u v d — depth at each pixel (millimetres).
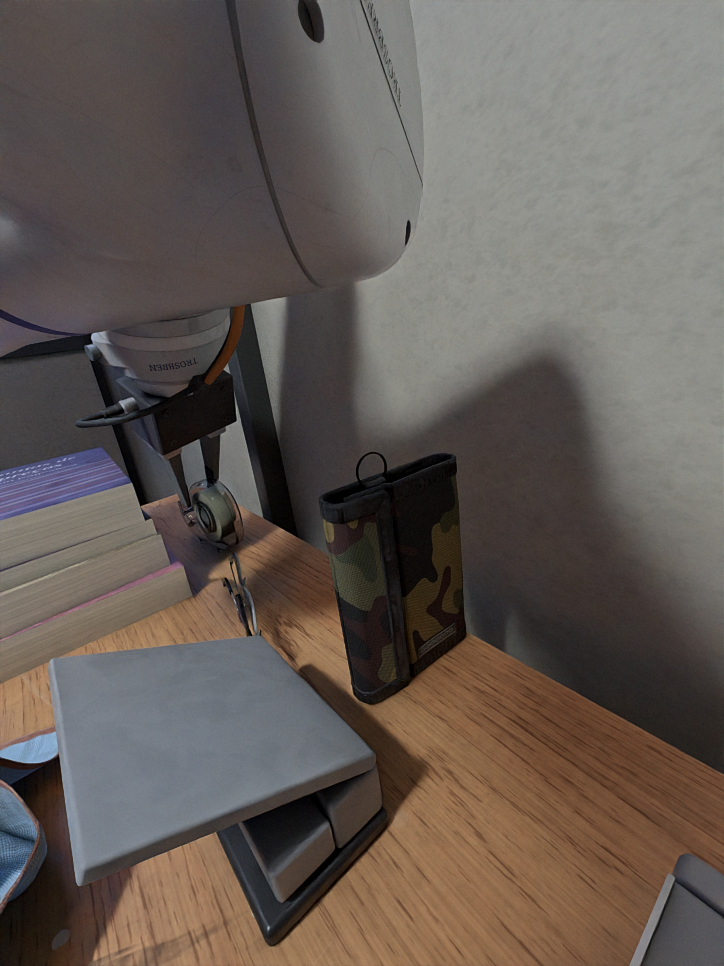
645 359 198
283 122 78
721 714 221
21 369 1162
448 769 202
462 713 229
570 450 239
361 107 91
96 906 170
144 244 105
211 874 175
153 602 355
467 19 211
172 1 68
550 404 240
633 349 200
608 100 179
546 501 261
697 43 154
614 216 190
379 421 361
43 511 308
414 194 127
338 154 85
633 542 228
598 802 180
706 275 172
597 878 157
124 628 343
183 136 82
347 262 107
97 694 164
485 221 236
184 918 162
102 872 106
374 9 96
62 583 317
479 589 331
